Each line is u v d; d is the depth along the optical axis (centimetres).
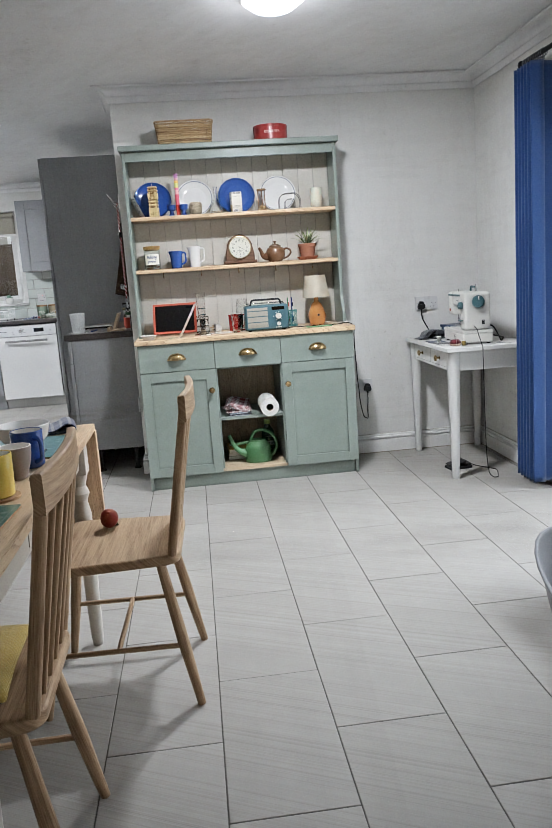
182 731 201.6
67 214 527.0
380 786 174.9
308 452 440.6
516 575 285.9
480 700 206.3
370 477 433.1
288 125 450.4
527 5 342.2
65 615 165.6
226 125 446.3
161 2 307.5
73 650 248.2
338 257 444.6
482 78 442.1
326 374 433.8
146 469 474.8
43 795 136.5
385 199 464.6
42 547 126.9
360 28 358.5
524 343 387.9
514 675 217.5
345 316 446.1
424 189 466.4
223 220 452.1
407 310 478.3
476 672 220.5
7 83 410.8
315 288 444.9
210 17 329.2
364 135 456.5
